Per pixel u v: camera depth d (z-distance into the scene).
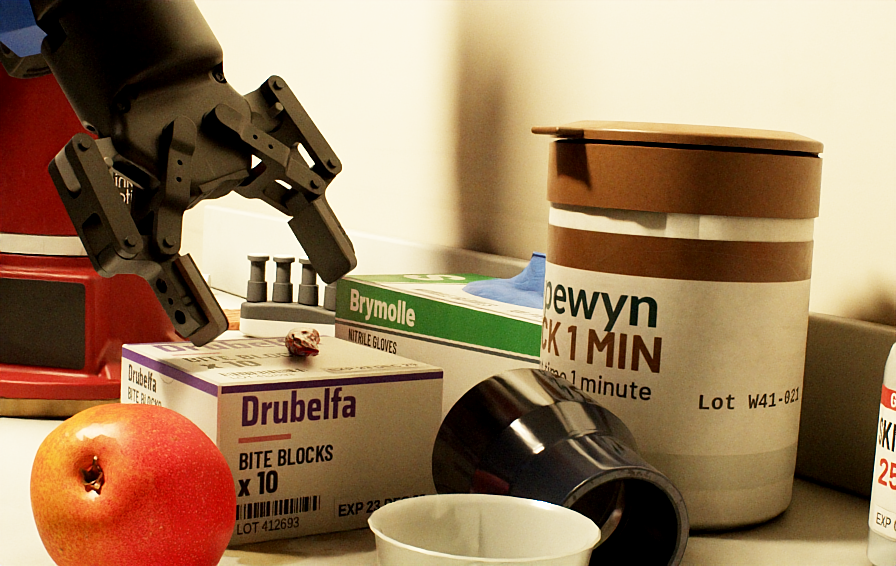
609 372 0.601
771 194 0.587
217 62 0.623
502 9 0.998
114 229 0.557
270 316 1.112
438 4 1.078
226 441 0.541
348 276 0.898
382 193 1.160
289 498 0.561
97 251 0.570
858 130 0.702
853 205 0.706
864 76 0.698
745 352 0.592
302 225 0.650
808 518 0.634
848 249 0.709
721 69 0.794
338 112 1.233
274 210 1.358
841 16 0.711
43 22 0.600
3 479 0.628
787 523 0.624
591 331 0.607
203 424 0.549
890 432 0.542
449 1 1.063
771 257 0.593
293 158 0.672
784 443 0.615
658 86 0.845
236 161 0.620
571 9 0.923
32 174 0.784
